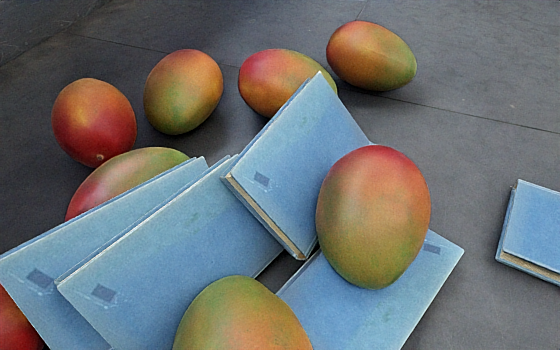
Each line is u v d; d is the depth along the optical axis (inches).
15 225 17.75
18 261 10.97
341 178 13.46
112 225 12.53
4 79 26.39
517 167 19.52
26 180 19.72
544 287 15.04
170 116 19.16
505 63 26.29
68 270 11.72
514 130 21.49
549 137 21.02
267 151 14.39
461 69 25.89
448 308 14.56
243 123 22.45
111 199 13.14
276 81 19.42
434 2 33.30
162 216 12.73
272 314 11.03
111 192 13.61
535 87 24.28
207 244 13.79
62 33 30.91
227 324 10.50
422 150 20.54
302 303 13.99
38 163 20.56
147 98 19.69
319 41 28.96
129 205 12.85
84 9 32.64
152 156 14.64
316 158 16.08
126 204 12.79
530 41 28.28
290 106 15.67
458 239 16.66
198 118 20.19
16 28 27.80
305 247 14.69
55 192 19.10
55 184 19.47
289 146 15.19
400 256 12.53
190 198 13.33
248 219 14.86
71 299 11.12
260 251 15.26
